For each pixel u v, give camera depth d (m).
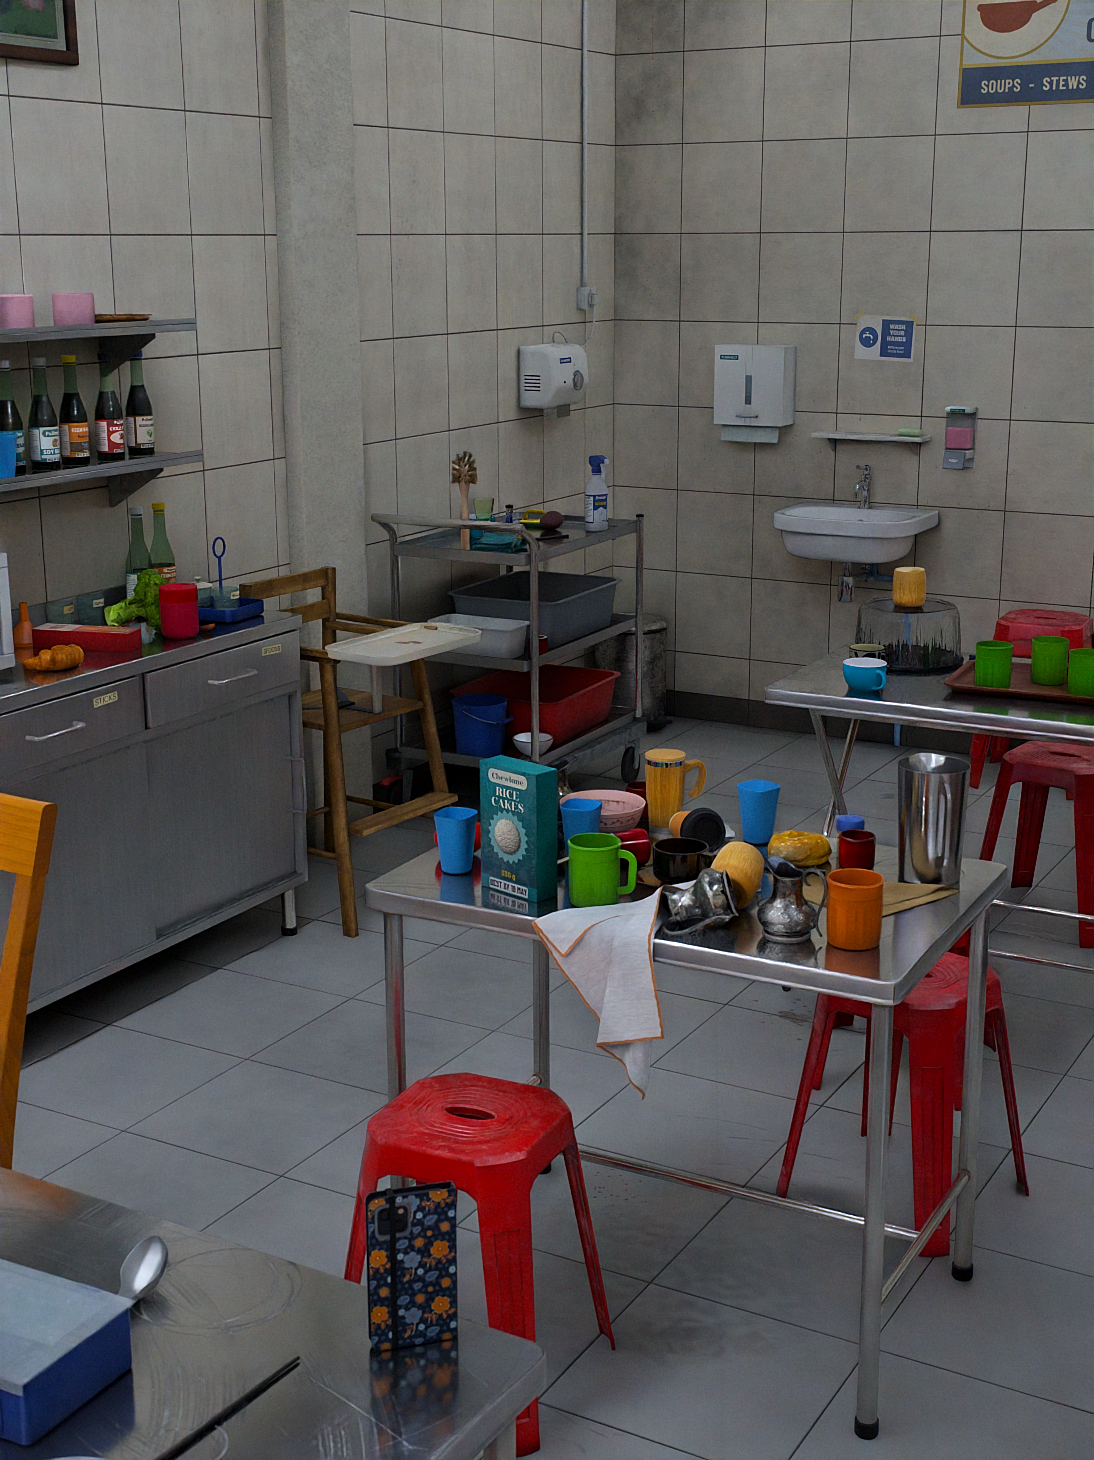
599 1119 3.958
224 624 4.684
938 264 6.391
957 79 6.231
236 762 4.717
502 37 6.144
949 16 6.201
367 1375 1.772
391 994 3.155
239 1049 4.308
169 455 4.686
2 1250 1.995
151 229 4.835
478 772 6.518
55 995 4.219
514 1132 2.910
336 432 5.516
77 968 4.277
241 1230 3.527
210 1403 1.732
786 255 6.644
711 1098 4.053
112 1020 4.472
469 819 3.125
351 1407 1.725
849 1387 3.043
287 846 4.944
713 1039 4.348
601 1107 4.013
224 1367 1.787
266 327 5.278
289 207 5.225
